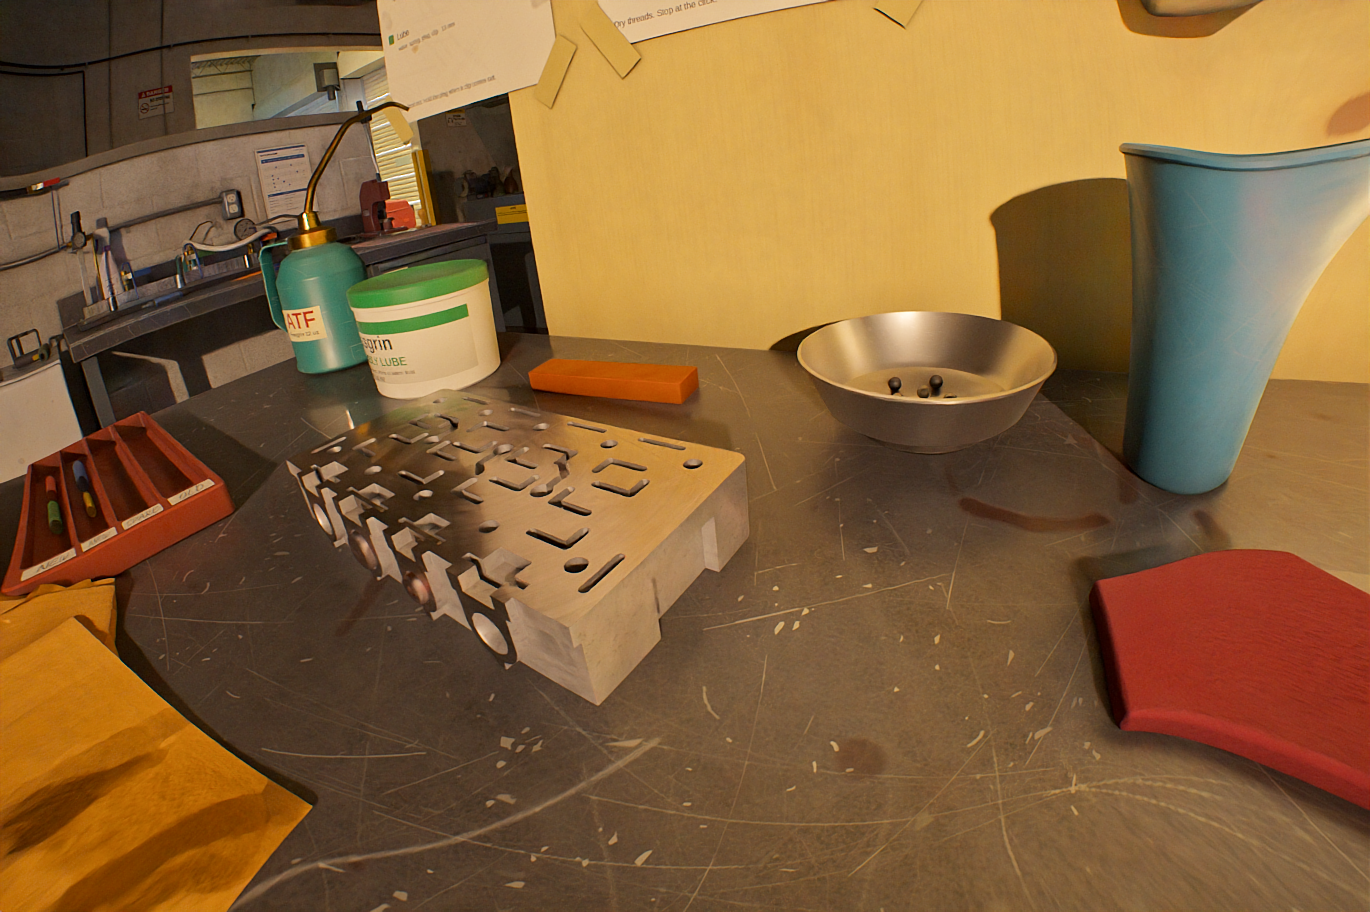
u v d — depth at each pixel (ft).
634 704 0.428
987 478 0.643
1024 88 0.797
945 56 0.852
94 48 9.703
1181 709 0.240
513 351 1.429
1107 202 0.775
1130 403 0.575
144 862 0.247
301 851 0.259
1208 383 0.426
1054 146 0.800
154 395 5.473
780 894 0.237
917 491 0.649
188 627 0.515
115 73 10.517
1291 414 0.523
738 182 1.130
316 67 30.854
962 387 0.800
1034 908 0.193
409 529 0.546
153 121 11.967
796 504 0.669
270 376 1.504
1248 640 0.268
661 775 0.359
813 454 0.773
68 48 9.112
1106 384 0.797
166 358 5.604
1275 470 0.438
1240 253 0.360
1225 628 0.278
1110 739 0.254
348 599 0.584
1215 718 0.234
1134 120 0.700
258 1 13.950
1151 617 0.322
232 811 0.274
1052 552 0.492
